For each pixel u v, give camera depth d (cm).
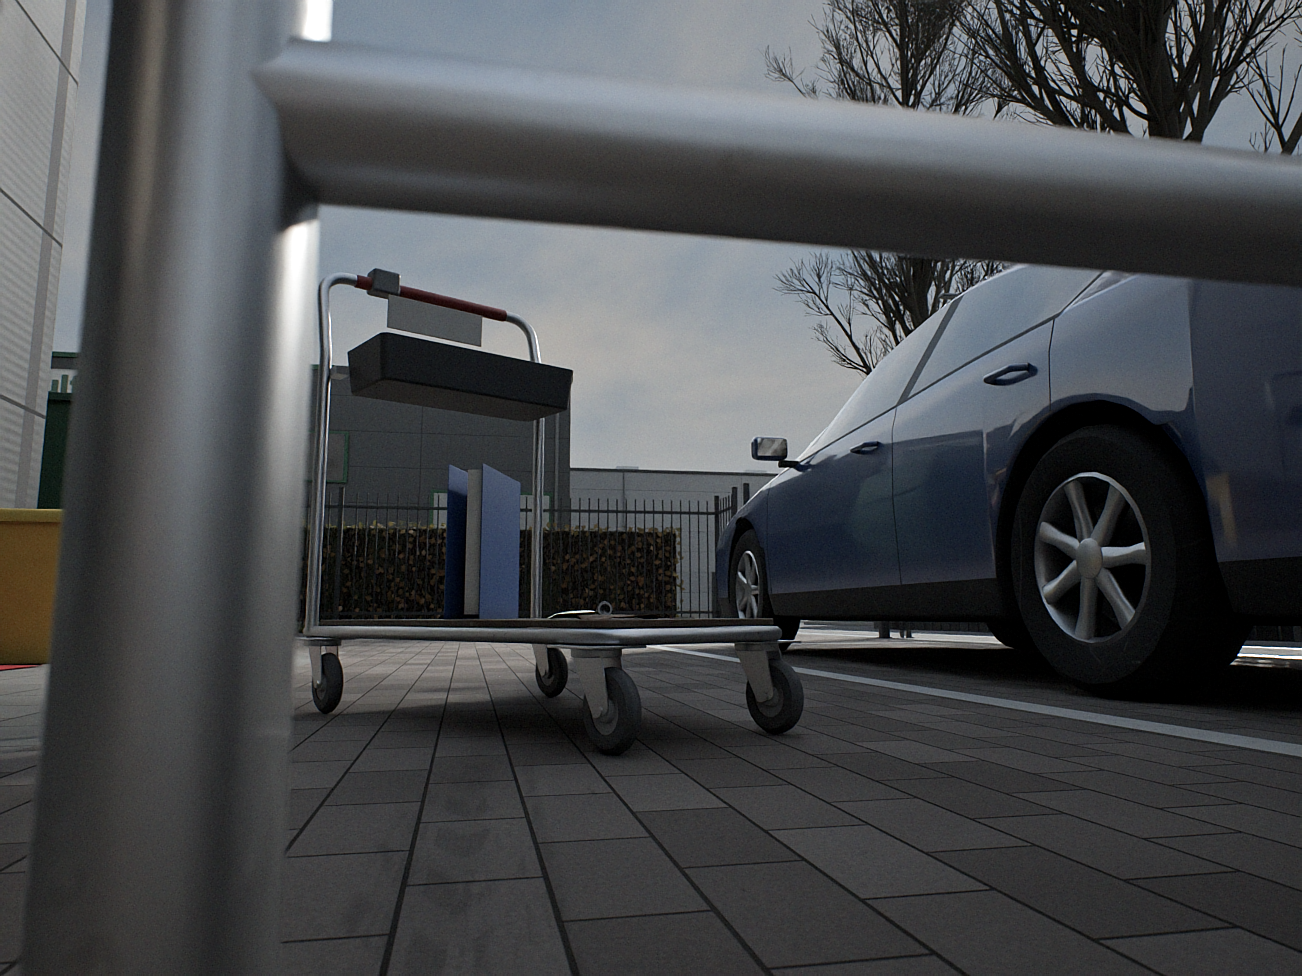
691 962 52.2
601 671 131.2
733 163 19.0
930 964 51.8
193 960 14.6
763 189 19.3
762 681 153.3
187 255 15.9
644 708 195.0
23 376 474.4
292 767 120.7
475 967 51.6
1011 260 21.7
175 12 16.5
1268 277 23.1
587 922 59.1
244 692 15.6
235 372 16.1
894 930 57.4
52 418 886.0
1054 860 73.4
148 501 15.1
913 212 20.1
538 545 235.5
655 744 140.5
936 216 20.3
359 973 50.9
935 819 88.3
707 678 286.5
